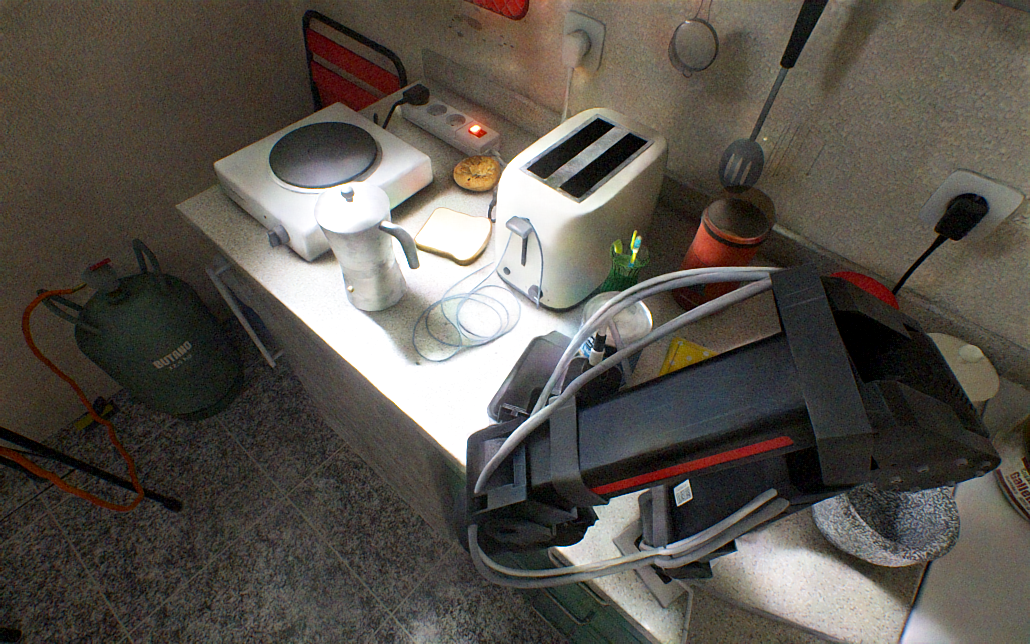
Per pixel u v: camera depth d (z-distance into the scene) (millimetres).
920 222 717
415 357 742
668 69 824
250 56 1429
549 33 931
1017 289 689
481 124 1014
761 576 585
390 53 1250
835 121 710
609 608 766
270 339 1784
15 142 1149
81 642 1284
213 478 1532
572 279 733
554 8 893
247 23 1377
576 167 702
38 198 1238
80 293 1431
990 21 553
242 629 1310
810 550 603
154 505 1481
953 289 742
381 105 1112
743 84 761
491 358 745
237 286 1536
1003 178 627
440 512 1167
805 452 328
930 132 647
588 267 733
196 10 1273
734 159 780
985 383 614
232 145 1529
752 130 794
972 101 602
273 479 1535
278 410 1666
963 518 630
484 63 1082
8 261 1262
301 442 1605
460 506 445
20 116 1132
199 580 1372
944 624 562
